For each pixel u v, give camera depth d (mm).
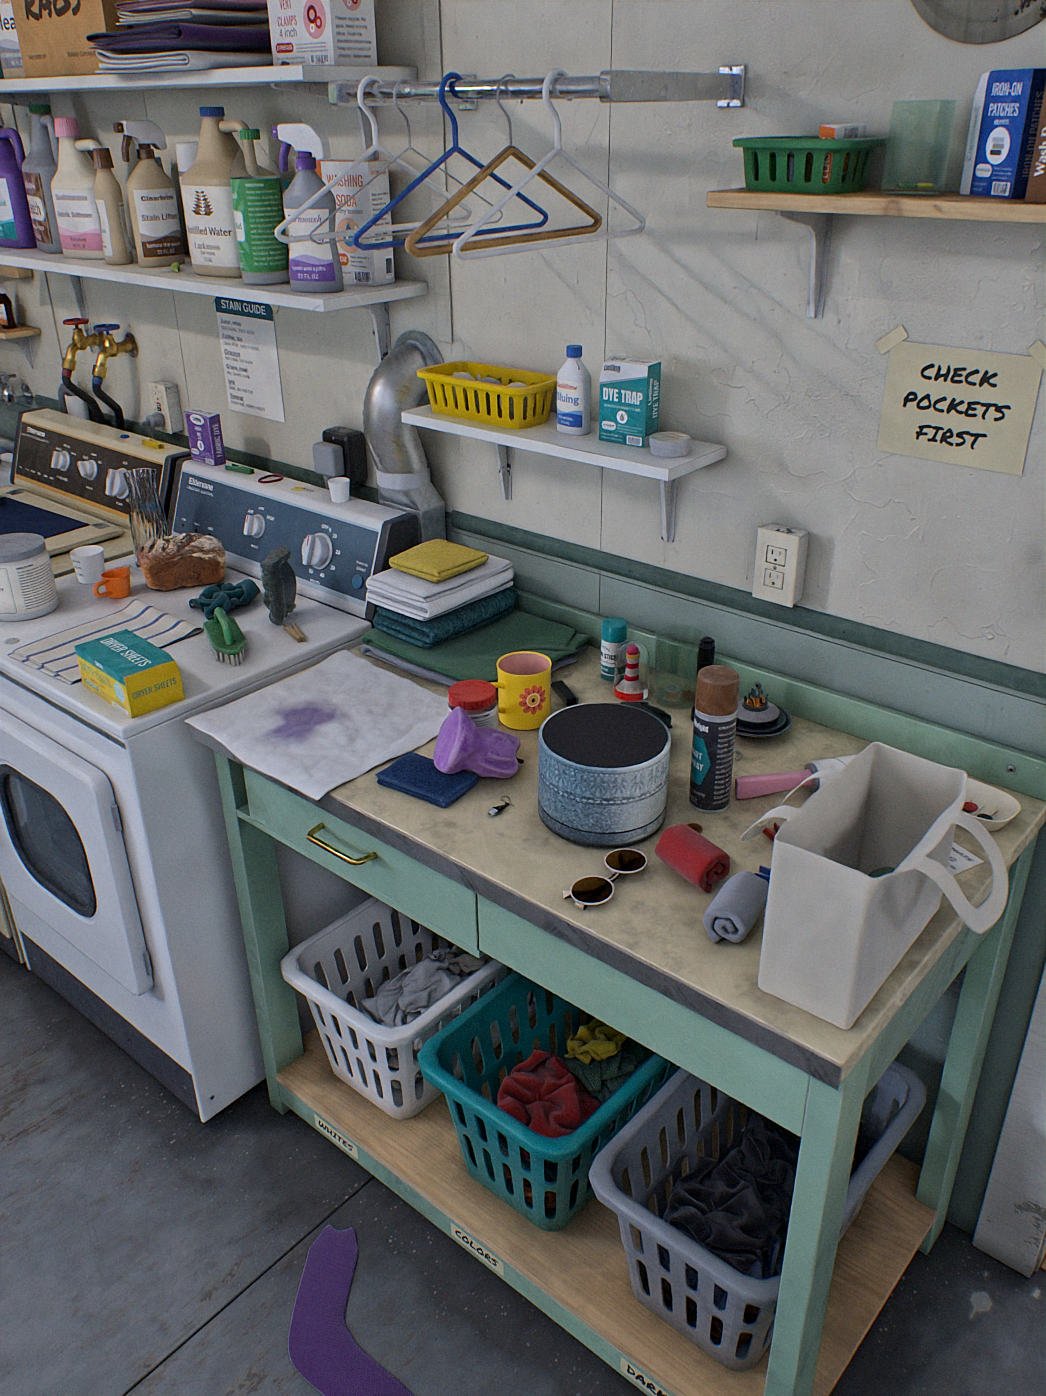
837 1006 1193
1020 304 1390
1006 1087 1823
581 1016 2312
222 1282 1923
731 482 1755
